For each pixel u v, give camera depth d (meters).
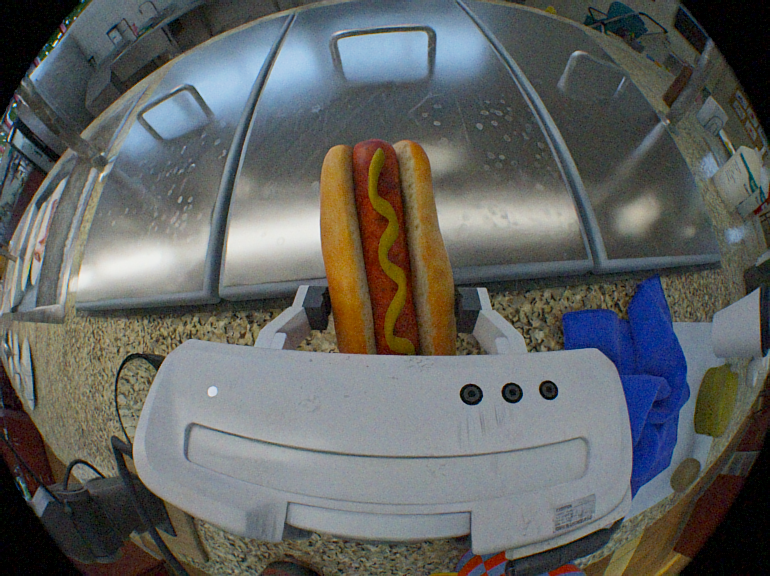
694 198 0.194
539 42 0.277
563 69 0.256
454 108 0.239
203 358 0.101
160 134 0.288
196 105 0.291
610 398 0.078
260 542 0.177
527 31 0.288
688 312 0.187
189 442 0.076
